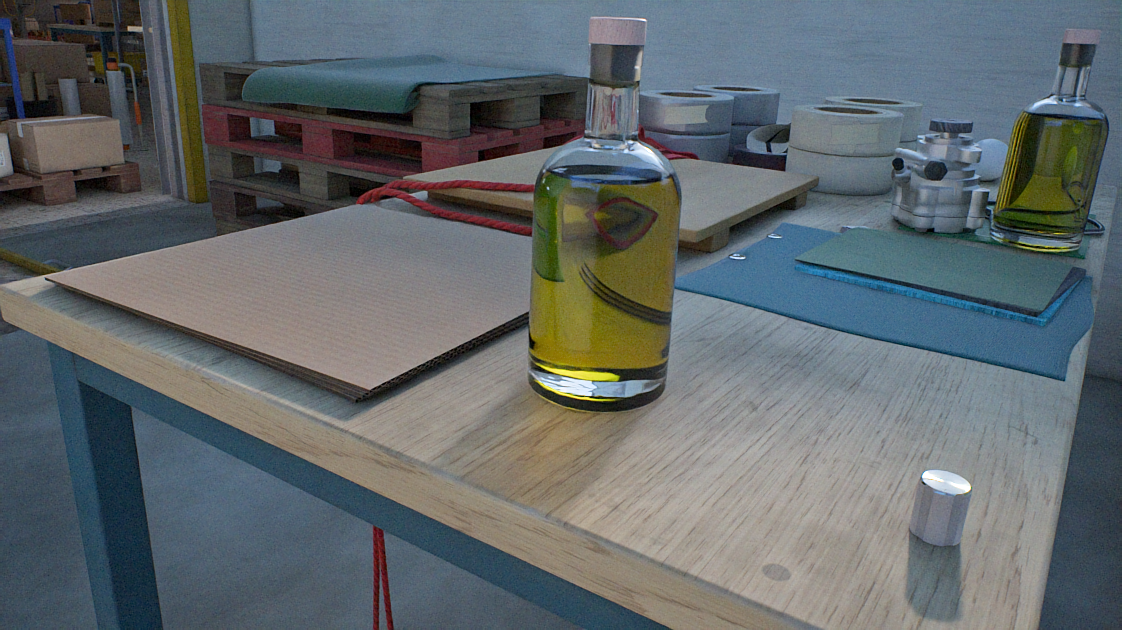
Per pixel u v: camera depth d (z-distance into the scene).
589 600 0.398
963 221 0.886
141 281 0.627
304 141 2.841
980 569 0.348
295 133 3.324
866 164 1.065
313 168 2.856
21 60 5.216
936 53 2.456
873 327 0.616
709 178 0.993
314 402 0.471
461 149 2.510
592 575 0.366
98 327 0.566
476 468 0.410
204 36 3.911
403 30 3.572
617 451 0.431
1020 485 0.413
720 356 0.555
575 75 3.157
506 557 0.423
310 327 0.550
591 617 0.400
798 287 0.701
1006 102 2.389
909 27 2.479
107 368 0.612
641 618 0.383
